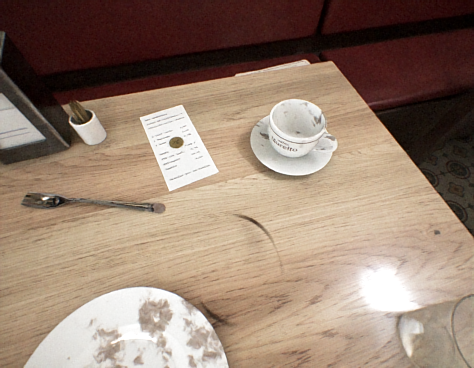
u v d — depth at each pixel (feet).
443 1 3.312
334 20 3.103
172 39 2.748
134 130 1.419
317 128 1.272
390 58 3.289
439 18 3.538
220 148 1.365
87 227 1.115
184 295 0.981
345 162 1.337
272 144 1.265
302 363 0.876
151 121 1.456
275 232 1.124
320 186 1.255
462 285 1.025
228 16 2.713
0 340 0.890
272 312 0.957
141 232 1.109
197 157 1.328
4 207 1.157
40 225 1.115
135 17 2.474
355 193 1.239
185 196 1.208
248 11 2.728
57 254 1.051
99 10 2.344
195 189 1.229
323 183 1.264
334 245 1.099
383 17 3.263
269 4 2.728
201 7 2.565
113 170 1.276
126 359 0.855
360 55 3.308
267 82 1.666
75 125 1.230
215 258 1.058
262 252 1.076
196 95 1.583
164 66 3.168
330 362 0.880
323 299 0.985
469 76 3.129
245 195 1.218
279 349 0.896
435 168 4.344
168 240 1.094
